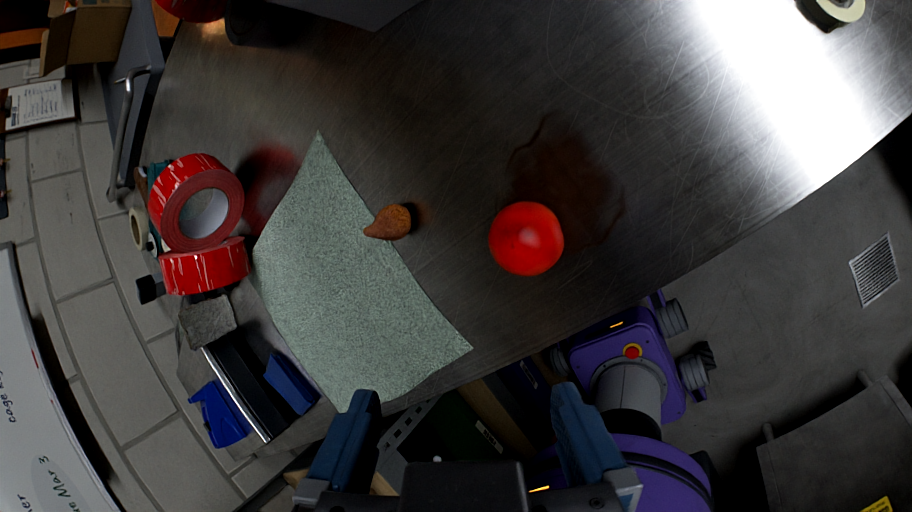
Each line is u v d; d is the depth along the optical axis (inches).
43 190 21.02
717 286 40.55
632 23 8.62
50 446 13.53
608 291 11.25
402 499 2.94
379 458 21.99
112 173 24.19
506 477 3.21
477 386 34.93
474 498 2.95
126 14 23.12
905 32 4.41
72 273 22.21
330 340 17.58
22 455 10.52
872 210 28.47
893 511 13.31
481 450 37.33
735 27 7.40
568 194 10.90
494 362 13.82
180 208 13.95
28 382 14.11
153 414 23.90
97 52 23.34
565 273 11.68
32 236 18.91
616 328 32.63
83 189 25.75
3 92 15.30
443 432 38.83
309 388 20.05
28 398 13.51
